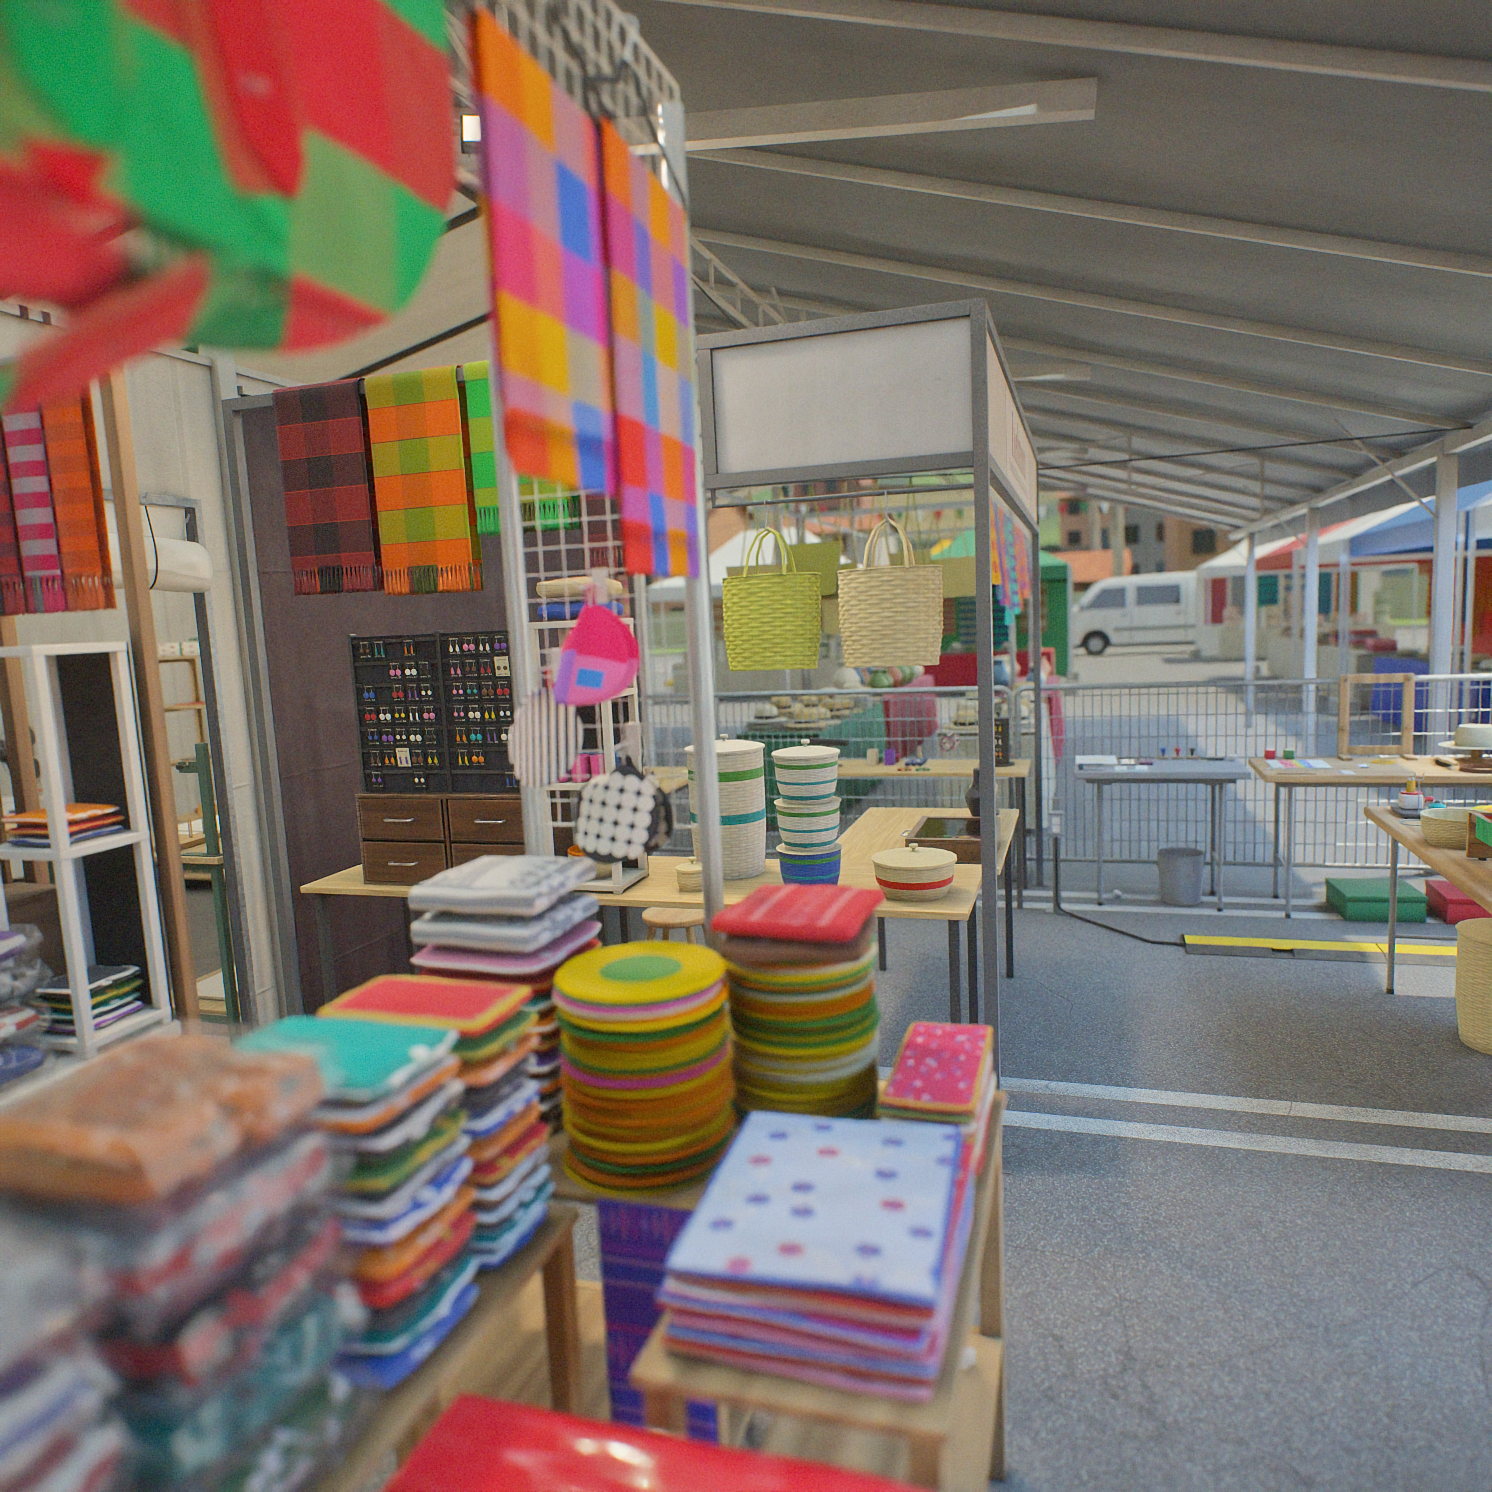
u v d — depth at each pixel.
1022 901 5.737
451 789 3.595
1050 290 4.827
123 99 0.743
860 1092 1.826
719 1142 1.727
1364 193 3.081
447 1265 1.362
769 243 5.180
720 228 5.220
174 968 2.555
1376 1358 2.282
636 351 1.567
